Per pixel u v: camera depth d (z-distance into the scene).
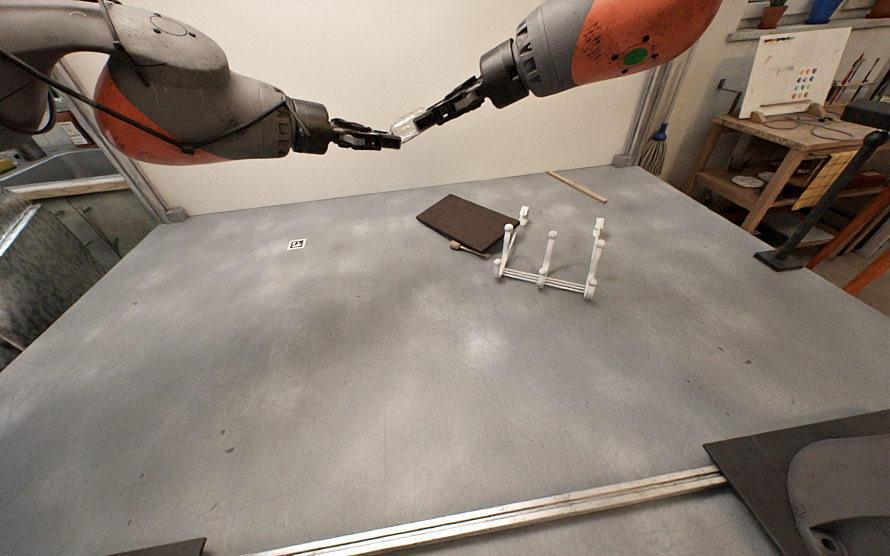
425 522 0.370
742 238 0.772
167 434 0.491
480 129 1.014
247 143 0.415
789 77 1.504
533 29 0.374
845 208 1.870
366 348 0.593
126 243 1.214
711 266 0.703
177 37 0.330
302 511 0.403
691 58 1.532
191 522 0.402
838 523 0.315
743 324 0.578
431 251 0.816
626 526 0.371
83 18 0.292
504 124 1.015
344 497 0.412
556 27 0.359
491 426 0.468
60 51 0.291
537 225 0.877
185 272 0.816
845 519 0.308
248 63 0.825
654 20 0.317
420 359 0.566
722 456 0.396
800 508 0.342
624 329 0.587
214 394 0.539
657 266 0.715
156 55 0.315
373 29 0.816
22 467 0.467
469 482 0.415
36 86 0.308
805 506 0.339
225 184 1.013
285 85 0.866
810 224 0.626
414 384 0.529
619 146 1.119
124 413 0.523
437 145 1.028
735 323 0.581
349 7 0.782
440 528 0.367
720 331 0.570
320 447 0.461
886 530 0.286
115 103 0.336
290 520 0.396
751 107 1.541
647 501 0.387
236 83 0.390
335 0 0.770
